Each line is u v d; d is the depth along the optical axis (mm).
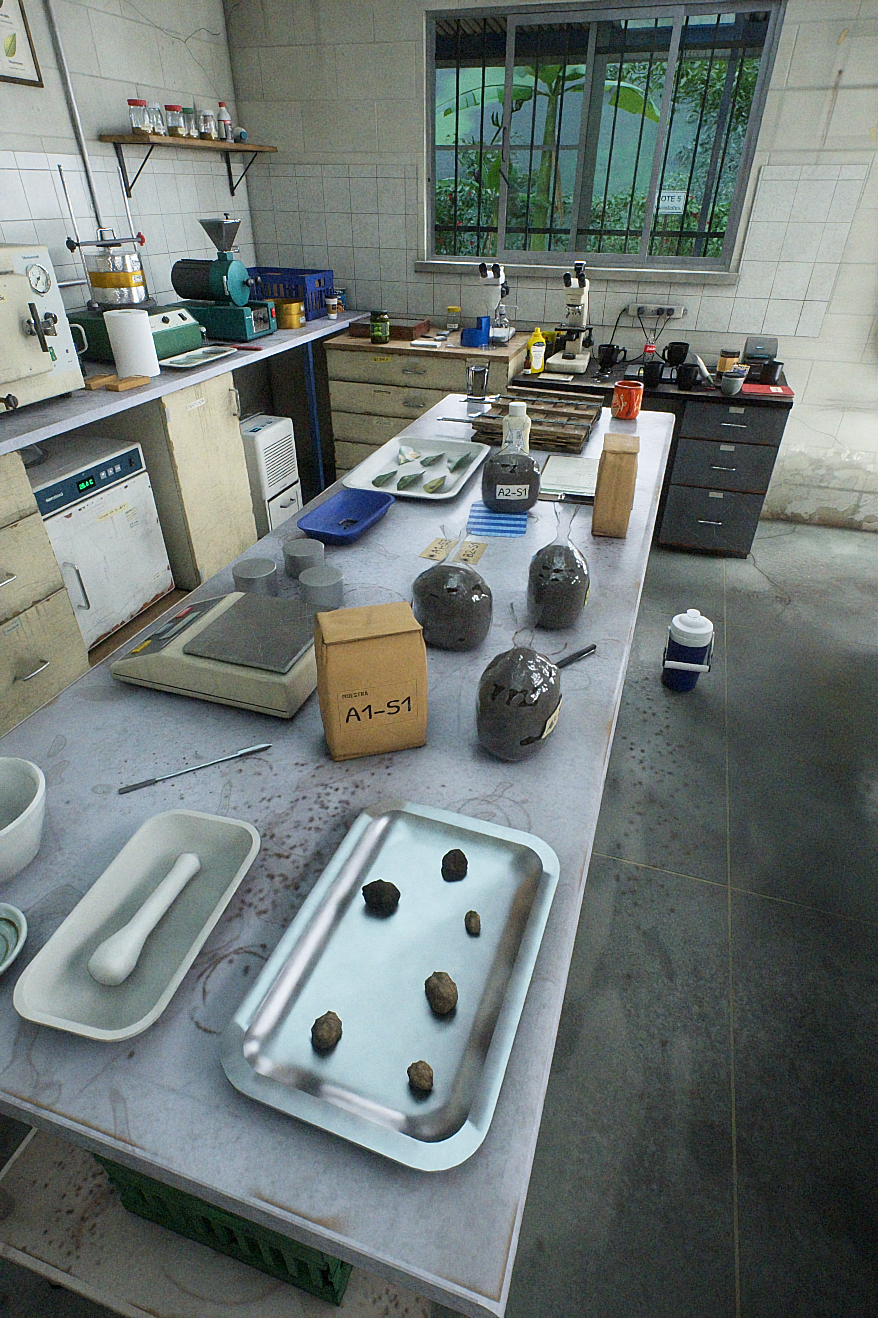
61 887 700
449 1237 472
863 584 3173
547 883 682
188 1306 912
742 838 1930
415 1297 920
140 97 2968
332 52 3294
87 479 2305
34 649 2121
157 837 727
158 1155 510
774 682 2539
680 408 3637
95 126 2784
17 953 616
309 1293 923
